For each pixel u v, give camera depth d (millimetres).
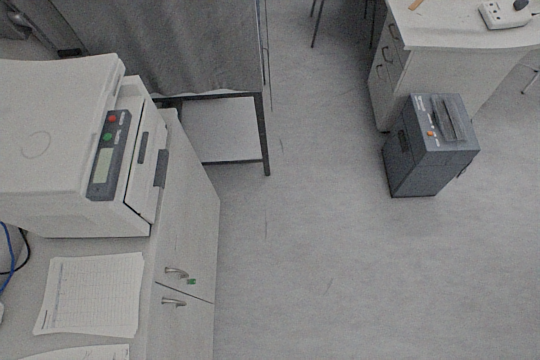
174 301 910
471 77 1584
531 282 1625
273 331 1573
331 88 2268
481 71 1540
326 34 2526
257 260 1733
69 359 727
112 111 701
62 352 734
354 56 2406
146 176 832
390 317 1585
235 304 1634
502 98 2207
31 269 832
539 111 2147
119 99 847
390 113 1864
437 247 1737
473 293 1616
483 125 2099
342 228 1802
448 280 1655
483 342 1503
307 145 2059
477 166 1957
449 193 1880
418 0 1534
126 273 822
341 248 1750
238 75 1145
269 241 1779
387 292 1640
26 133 644
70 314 773
